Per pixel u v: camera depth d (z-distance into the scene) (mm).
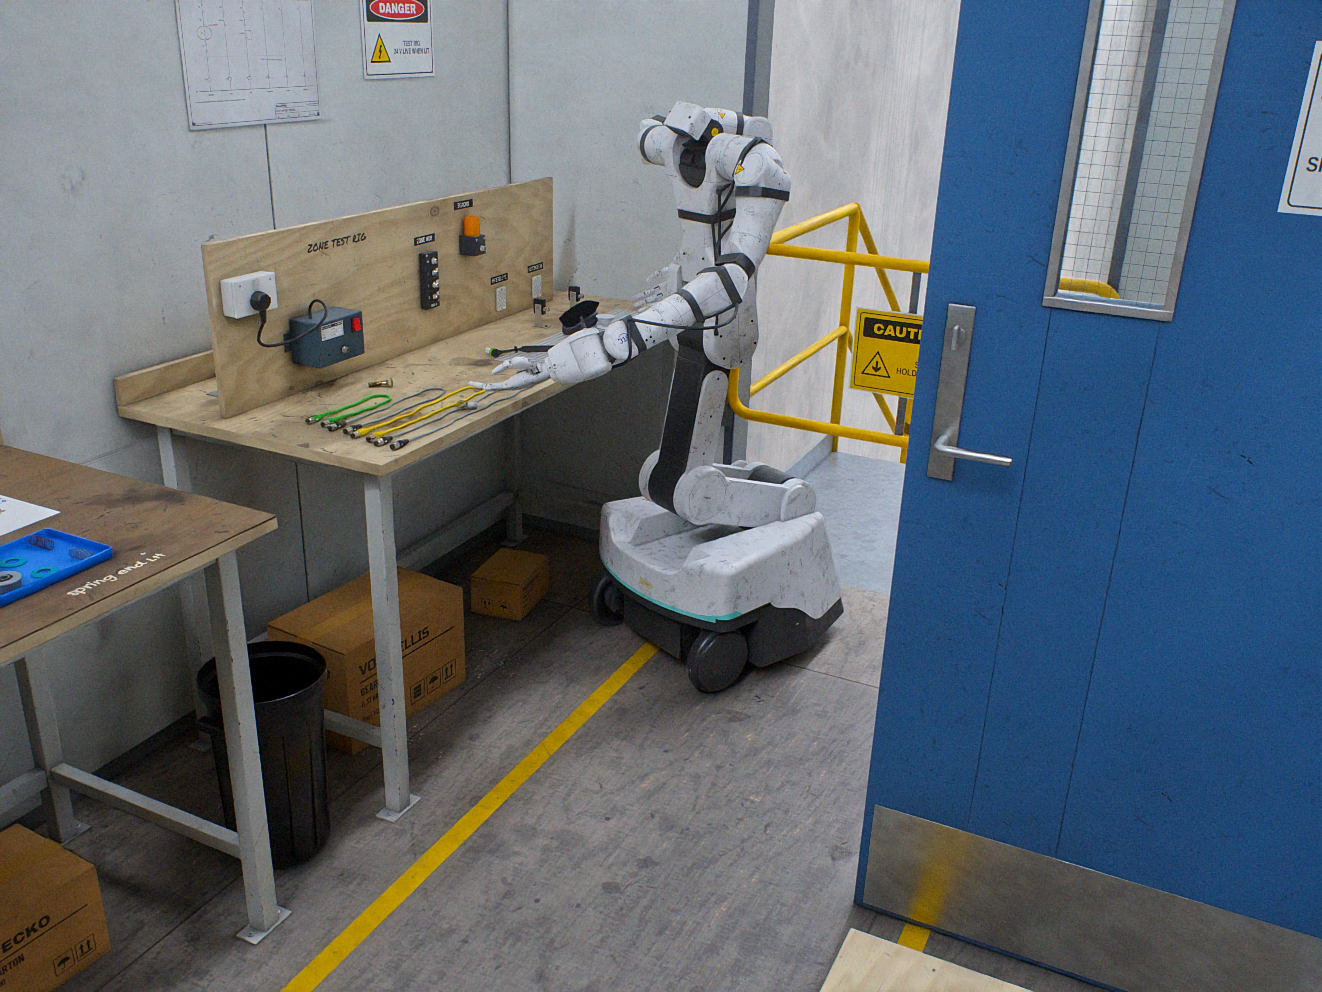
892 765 2263
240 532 1946
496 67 3525
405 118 3198
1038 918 2234
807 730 3010
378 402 2601
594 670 3249
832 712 3092
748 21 3210
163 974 2190
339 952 2255
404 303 2923
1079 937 2209
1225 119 1667
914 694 2191
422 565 3688
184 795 2683
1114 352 1836
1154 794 2051
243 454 2899
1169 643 1951
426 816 2642
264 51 2704
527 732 2961
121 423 2552
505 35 3534
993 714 2134
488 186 3608
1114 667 2006
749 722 3036
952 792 2226
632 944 2300
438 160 3363
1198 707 1966
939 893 2313
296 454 2339
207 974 2194
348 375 2781
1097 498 1923
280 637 2844
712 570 3006
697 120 2754
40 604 1694
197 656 2770
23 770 2500
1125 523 1917
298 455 2338
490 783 2762
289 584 3145
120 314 2495
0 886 2105
